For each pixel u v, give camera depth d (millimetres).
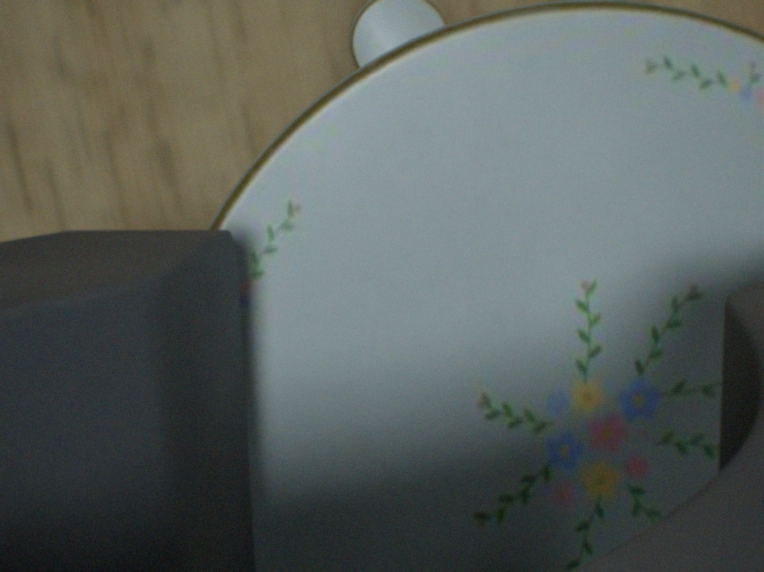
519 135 154
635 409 158
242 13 213
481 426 158
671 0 217
